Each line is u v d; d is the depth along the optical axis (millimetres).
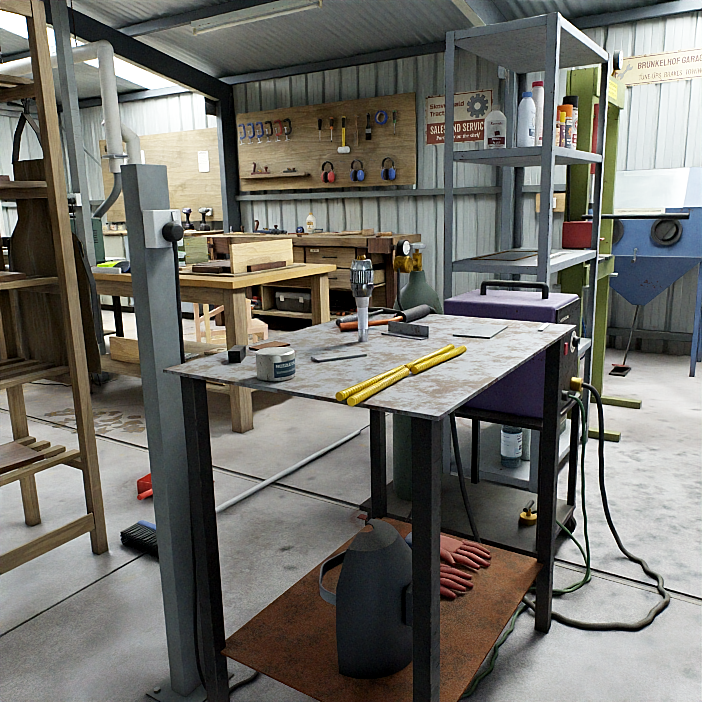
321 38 5421
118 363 4022
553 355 1604
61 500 2648
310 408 3749
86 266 2085
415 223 5767
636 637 1745
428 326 1497
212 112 6445
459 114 5333
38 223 2158
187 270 3620
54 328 2227
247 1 4741
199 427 1302
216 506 2559
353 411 3676
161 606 1930
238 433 3369
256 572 2094
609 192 3461
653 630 1771
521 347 1390
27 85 1936
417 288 2176
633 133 4670
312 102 6077
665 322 4808
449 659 1381
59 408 3868
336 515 2461
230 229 6438
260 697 1565
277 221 6578
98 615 1895
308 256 5609
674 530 2293
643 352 4885
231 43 5672
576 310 2025
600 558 2127
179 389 1450
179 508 1486
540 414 1923
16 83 1932
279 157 6285
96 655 1727
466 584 1624
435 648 1099
